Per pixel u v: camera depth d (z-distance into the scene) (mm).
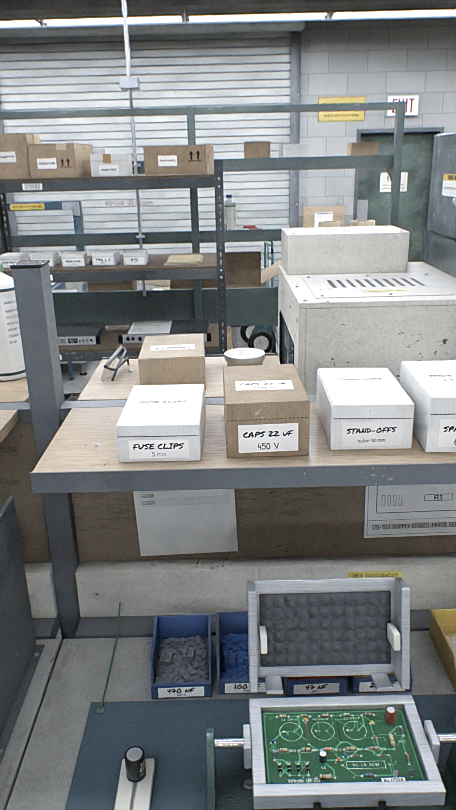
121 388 1316
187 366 1277
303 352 1360
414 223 7432
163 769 1009
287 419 972
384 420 993
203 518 1312
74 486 958
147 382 1285
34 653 1257
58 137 6890
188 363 1275
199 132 6881
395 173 3669
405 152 7172
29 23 5576
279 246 7289
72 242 3821
